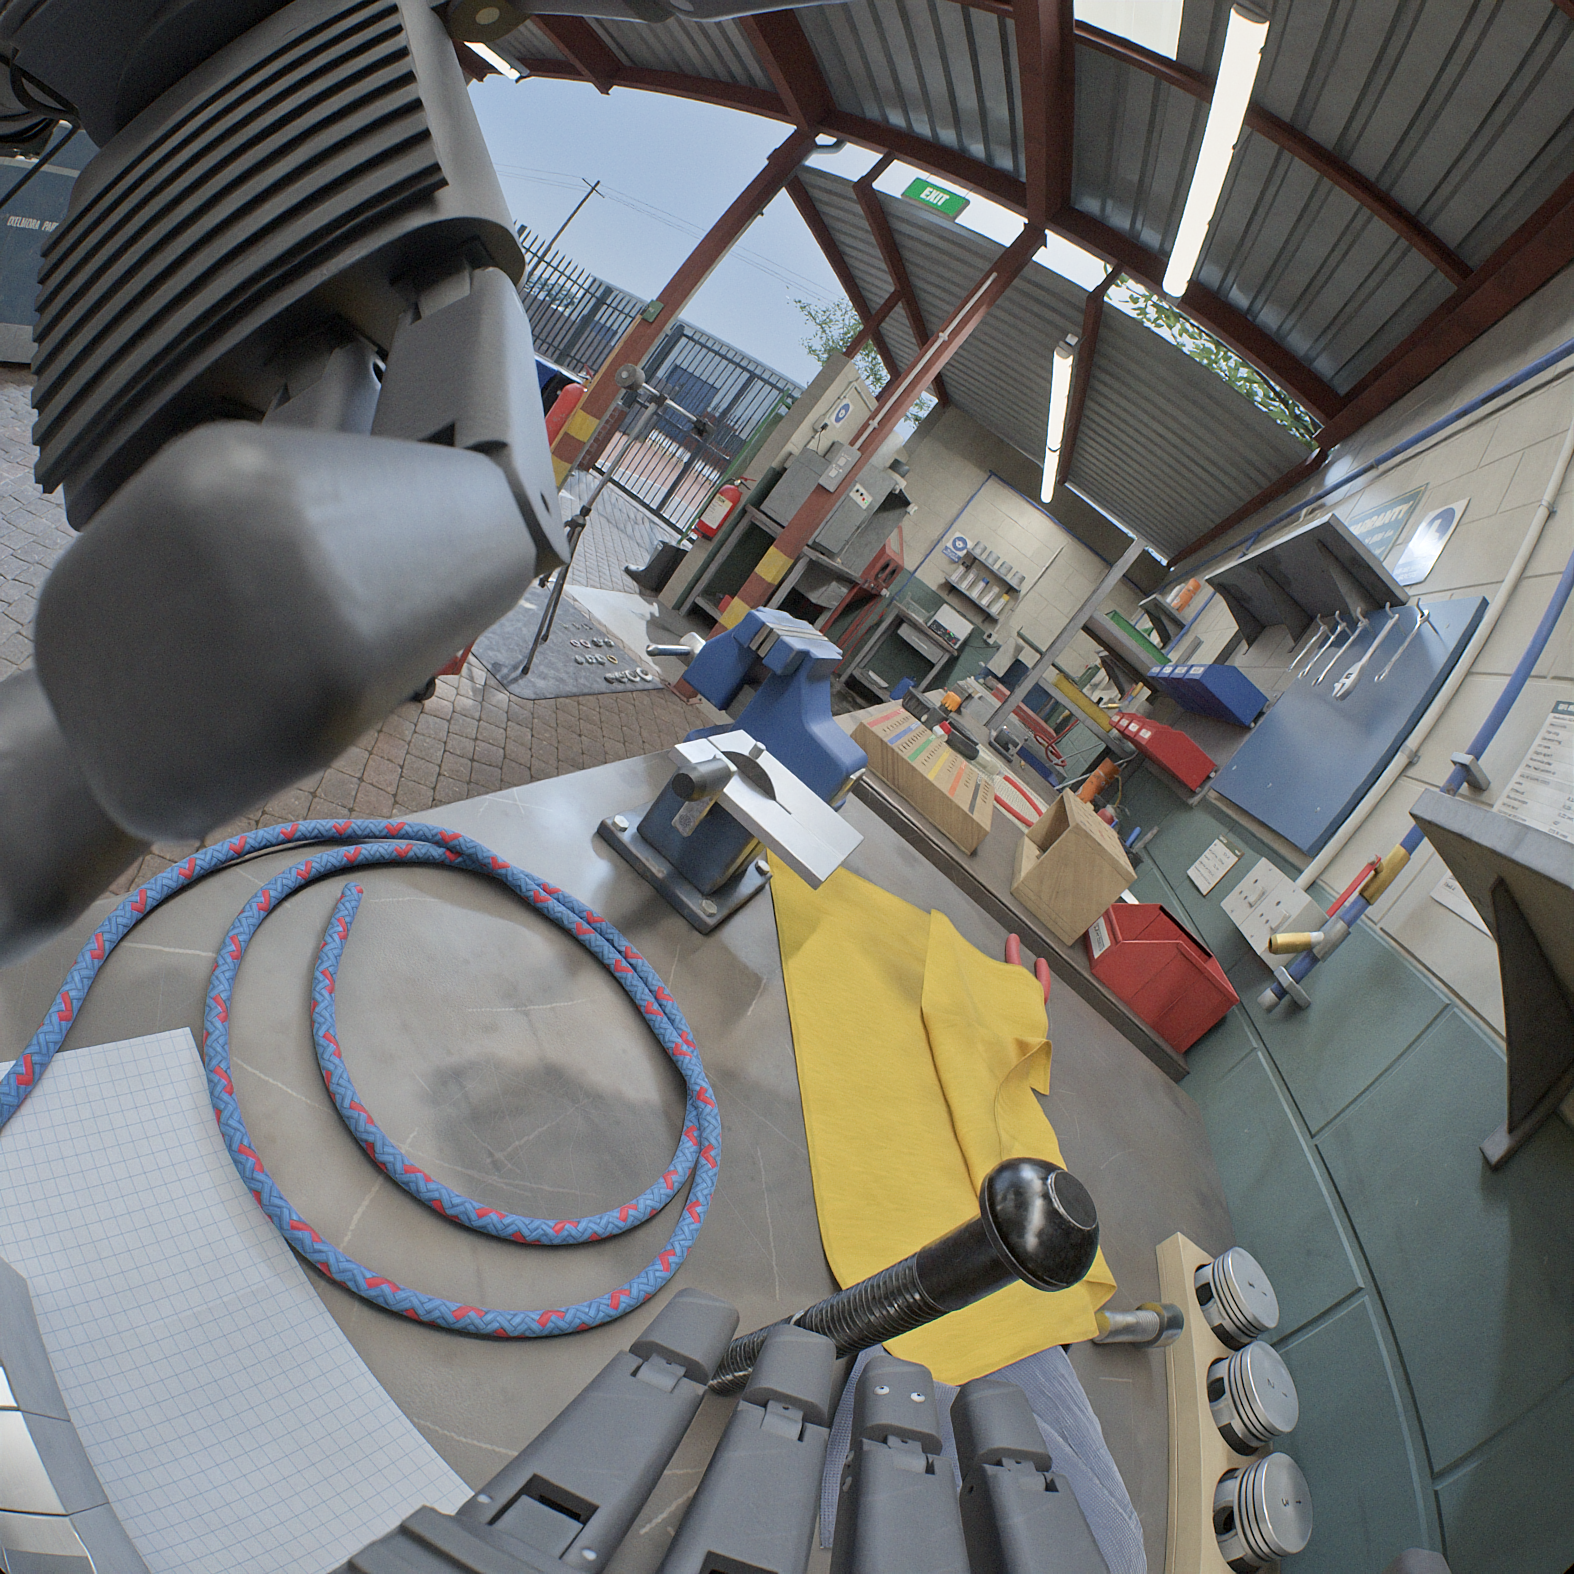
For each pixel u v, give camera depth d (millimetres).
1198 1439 191
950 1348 211
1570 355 471
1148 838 1293
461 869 293
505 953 272
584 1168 212
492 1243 166
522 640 2682
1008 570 5738
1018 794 1510
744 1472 53
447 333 52
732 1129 271
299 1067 169
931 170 2495
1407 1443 131
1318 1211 384
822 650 584
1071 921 809
